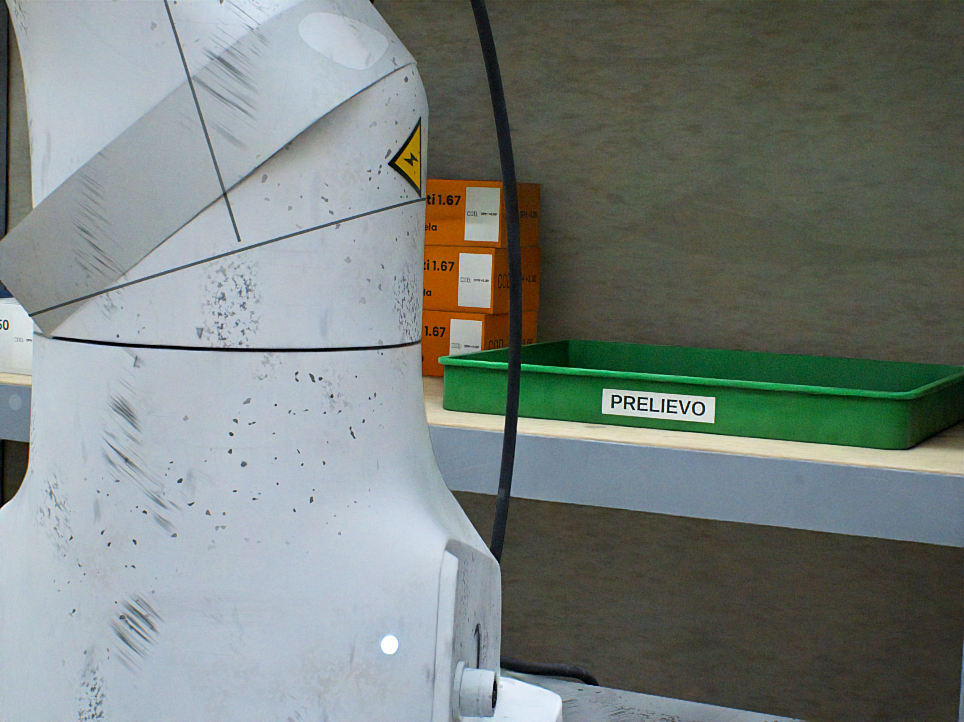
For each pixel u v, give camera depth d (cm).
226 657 47.0
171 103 46.0
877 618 143.4
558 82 152.5
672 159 148.5
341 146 47.4
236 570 47.1
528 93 153.7
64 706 47.9
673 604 150.9
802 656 146.3
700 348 137.2
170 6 45.9
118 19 46.2
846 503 103.1
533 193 147.6
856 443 109.3
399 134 49.0
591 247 152.1
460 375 120.3
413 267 50.4
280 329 47.0
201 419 46.8
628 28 149.4
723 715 65.1
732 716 65.0
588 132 151.6
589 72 151.2
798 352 144.9
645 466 108.4
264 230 46.6
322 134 47.0
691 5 146.9
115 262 46.8
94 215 46.6
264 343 46.9
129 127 46.1
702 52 146.8
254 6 46.5
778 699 147.5
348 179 47.6
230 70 46.0
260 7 46.5
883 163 140.9
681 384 113.8
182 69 46.1
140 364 46.9
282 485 47.3
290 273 47.0
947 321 139.6
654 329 150.1
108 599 47.4
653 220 149.5
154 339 46.8
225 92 46.0
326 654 47.8
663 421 114.5
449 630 49.4
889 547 142.7
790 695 147.0
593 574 153.9
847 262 142.7
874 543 143.2
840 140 142.3
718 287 147.5
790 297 144.9
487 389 119.5
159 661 47.0
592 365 141.0
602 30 150.4
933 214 139.5
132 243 46.6
